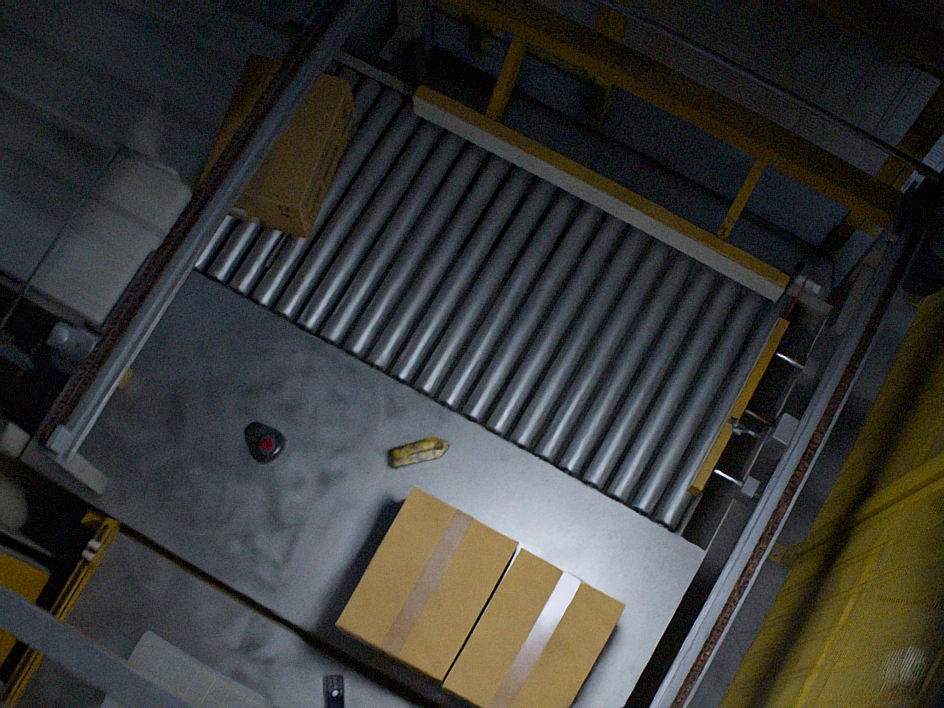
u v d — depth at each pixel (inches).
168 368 145.54
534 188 149.80
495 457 143.24
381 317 146.88
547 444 143.46
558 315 146.35
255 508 142.25
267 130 131.66
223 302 147.07
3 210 149.66
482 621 129.83
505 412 144.19
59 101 152.40
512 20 134.70
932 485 115.23
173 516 142.12
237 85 142.33
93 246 148.58
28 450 143.72
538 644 129.34
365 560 141.03
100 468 143.26
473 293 147.12
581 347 145.82
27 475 149.12
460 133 148.82
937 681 87.03
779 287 141.34
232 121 141.86
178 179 148.56
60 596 139.74
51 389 174.63
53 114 149.19
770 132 131.59
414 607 130.19
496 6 134.71
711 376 144.80
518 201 150.28
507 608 130.09
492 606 130.13
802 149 131.20
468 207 149.00
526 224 148.62
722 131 133.01
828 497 164.72
